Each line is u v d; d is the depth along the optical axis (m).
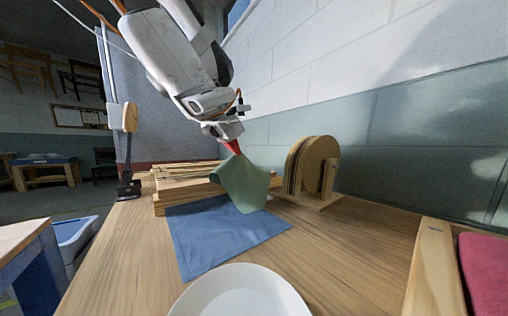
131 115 0.395
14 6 1.510
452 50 0.277
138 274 0.164
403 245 0.217
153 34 0.174
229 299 0.135
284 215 0.306
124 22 0.170
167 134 0.958
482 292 0.107
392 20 0.337
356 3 0.388
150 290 0.146
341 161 0.456
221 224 0.267
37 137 2.323
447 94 0.286
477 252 0.144
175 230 0.247
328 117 0.475
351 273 0.168
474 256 0.140
